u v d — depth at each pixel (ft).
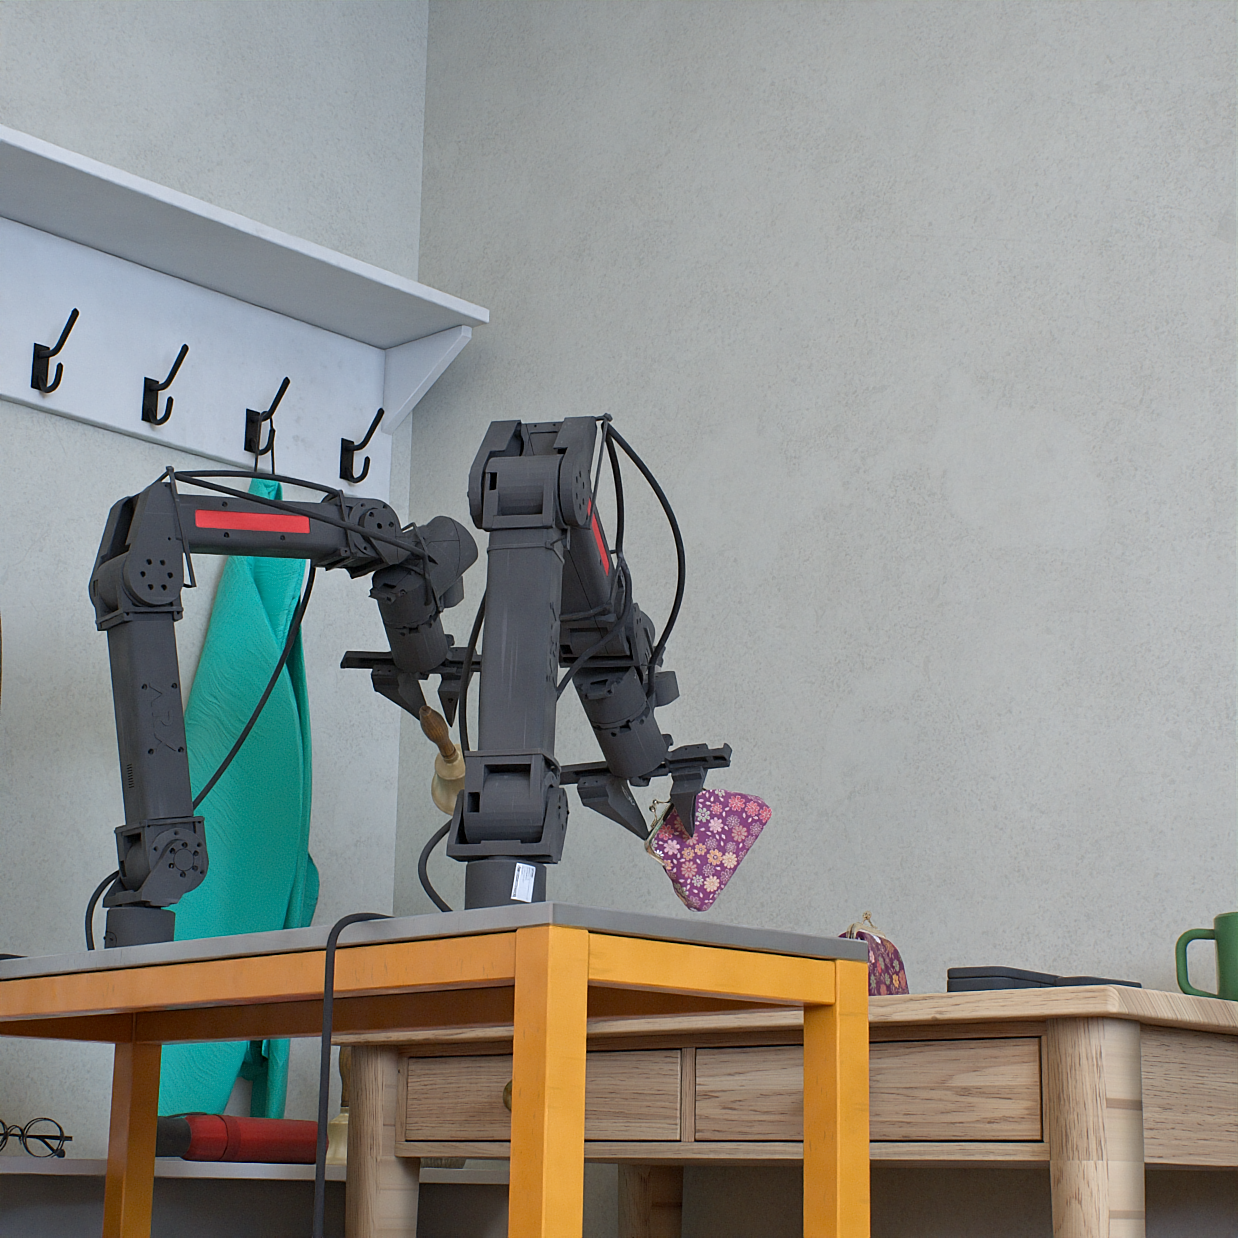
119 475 9.672
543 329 10.430
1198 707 7.906
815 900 8.837
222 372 10.067
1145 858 7.936
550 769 6.159
